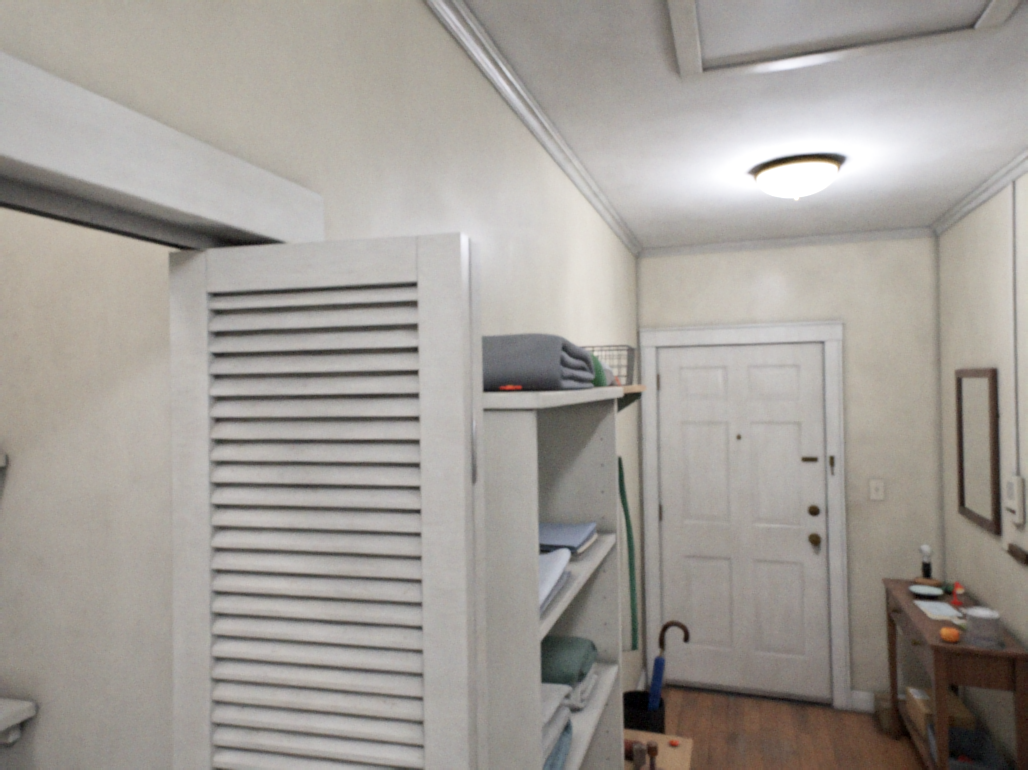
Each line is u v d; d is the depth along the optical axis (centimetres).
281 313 84.6
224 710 85.7
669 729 375.6
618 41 167.9
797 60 177.1
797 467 405.2
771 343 408.3
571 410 174.0
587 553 151.3
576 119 216.3
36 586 111.5
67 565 109.7
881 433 391.4
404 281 79.1
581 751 130.7
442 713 78.0
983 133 238.5
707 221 357.7
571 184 265.3
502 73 180.2
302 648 83.4
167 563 104.0
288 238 93.8
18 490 112.7
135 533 105.8
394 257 79.4
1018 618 284.2
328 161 106.9
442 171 148.3
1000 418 297.3
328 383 82.3
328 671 82.7
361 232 115.8
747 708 398.7
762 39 167.9
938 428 383.1
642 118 216.6
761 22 160.1
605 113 212.0
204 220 80.2
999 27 164.3
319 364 82.1
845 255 396.7
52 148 62.2
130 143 69.9
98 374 107.9
